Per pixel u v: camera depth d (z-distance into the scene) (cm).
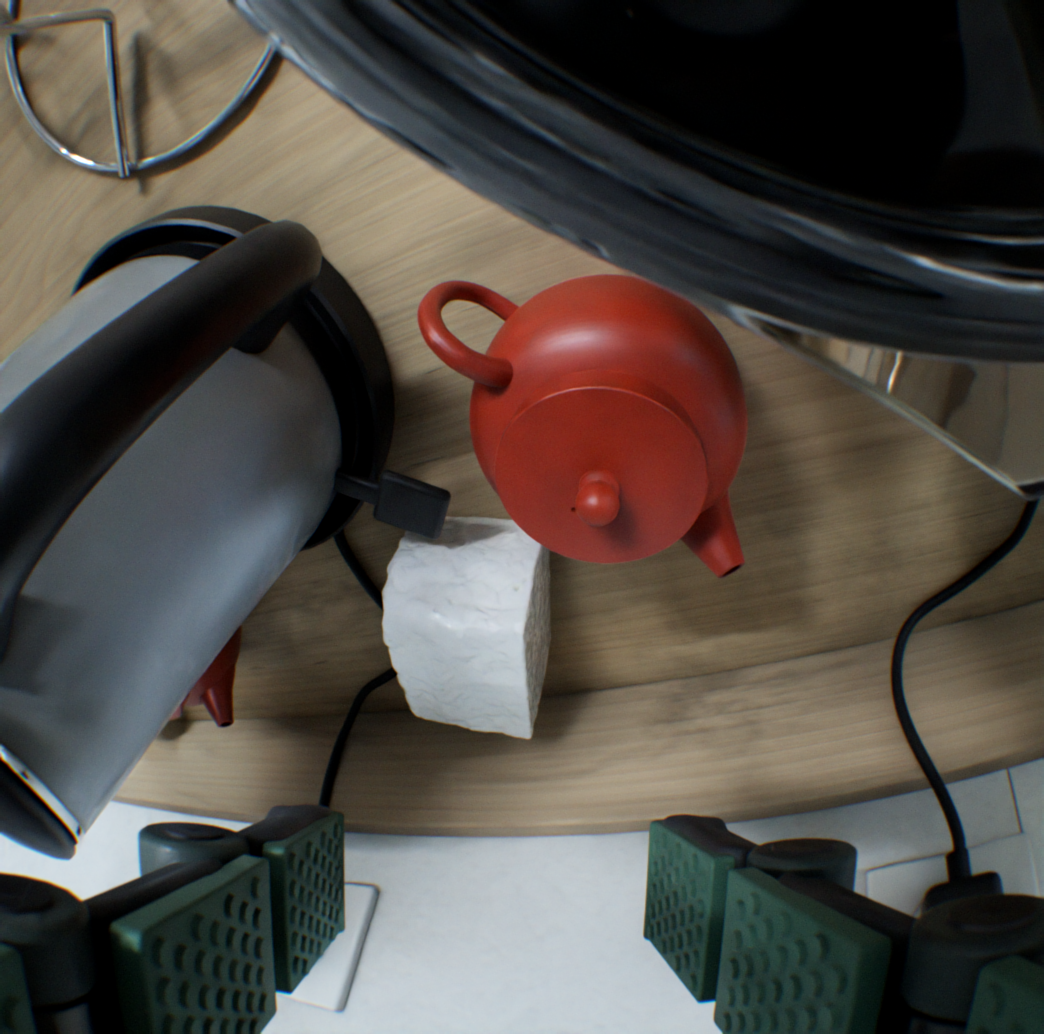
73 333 18.0
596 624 35.4
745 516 29.2
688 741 33.2
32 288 27.6
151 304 11.9
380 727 43.6
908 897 21.9
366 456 28.5
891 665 29.8
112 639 15.5
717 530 21.3
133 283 20.3
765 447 26.8
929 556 28.4
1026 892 18.8
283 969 7.5
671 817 10.9
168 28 18.5
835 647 33.4
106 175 23.2
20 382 16.1
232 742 48.6
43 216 24.7
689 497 19.1
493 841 35.1
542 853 33.3
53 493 9.4
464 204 22.7
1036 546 26.4
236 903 6.0
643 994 24.7
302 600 38.9
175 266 21.5
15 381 16.1
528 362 19.1
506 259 23.8
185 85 20.3
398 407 29.0
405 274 24.9
